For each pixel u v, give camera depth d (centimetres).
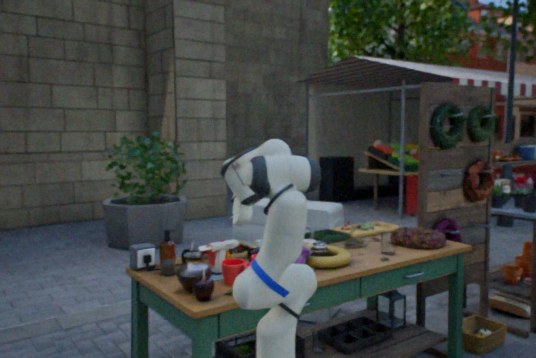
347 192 989.1
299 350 270.8
